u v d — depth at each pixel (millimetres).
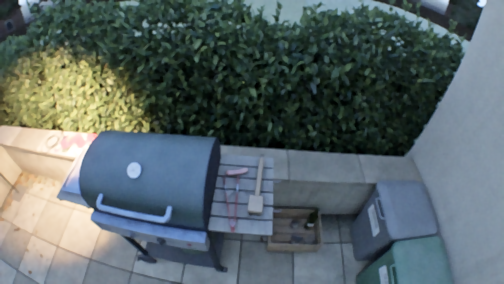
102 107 1773
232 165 1135
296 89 1578
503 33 632
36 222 1593
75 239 1560
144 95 1509
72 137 1667
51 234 1545
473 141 943
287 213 1866
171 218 849
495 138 767
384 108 1680
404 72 1244
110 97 1673
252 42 1394
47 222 1620
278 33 1448
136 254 1555
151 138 960
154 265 1508
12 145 1574
